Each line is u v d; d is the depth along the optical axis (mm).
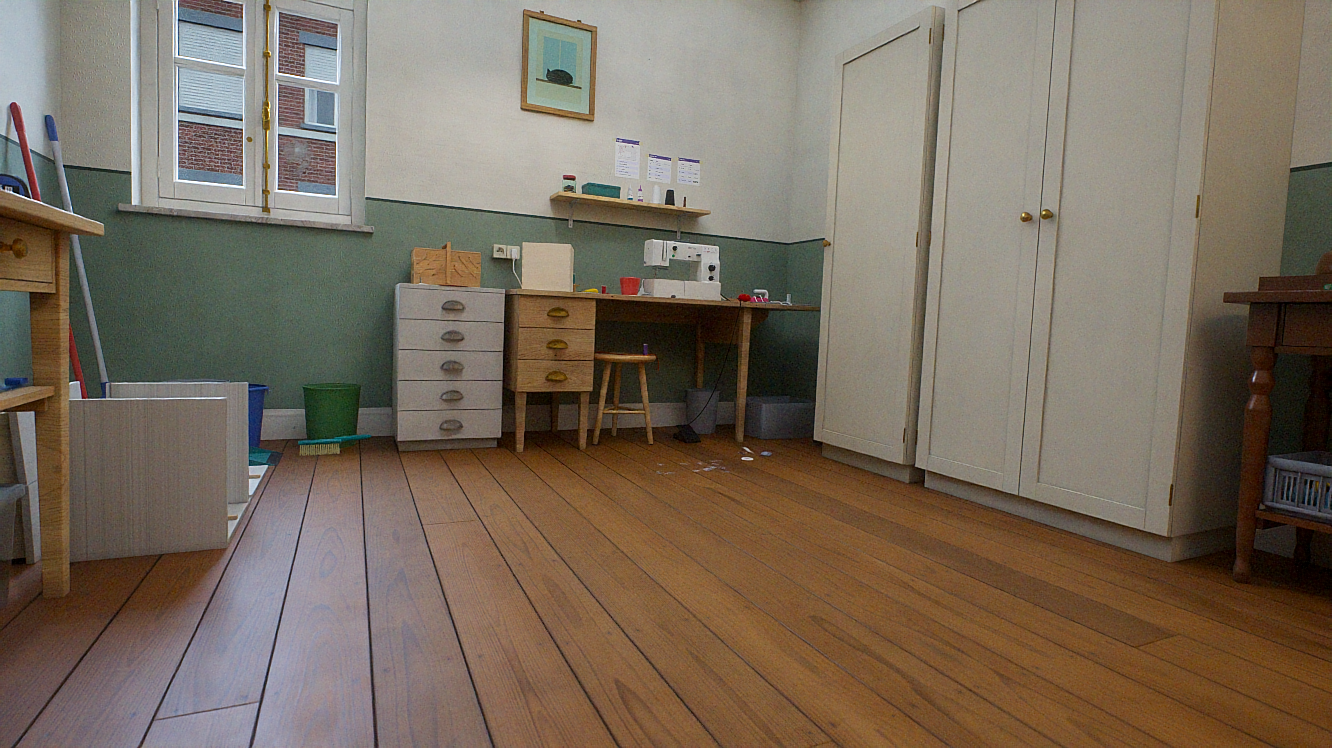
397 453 2871
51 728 938
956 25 2478
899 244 2715
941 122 2539
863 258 2906
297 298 3065
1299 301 1569
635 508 2183
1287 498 1681
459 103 3306
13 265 1138
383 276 3217
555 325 2998
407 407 2872
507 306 3133
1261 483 1688
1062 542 2005
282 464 2581
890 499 2438
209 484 1642
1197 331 1805
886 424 2773
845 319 3009
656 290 3305
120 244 2765
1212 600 1594
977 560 1814
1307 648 1355
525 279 3053
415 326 2860
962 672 1208
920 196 2609
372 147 3151
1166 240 1837
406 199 3235
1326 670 1265
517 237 3484
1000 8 2318
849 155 2993
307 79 3135
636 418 3850
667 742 971
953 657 1263
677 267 3904
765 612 1434
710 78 3900
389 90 3164
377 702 1039
